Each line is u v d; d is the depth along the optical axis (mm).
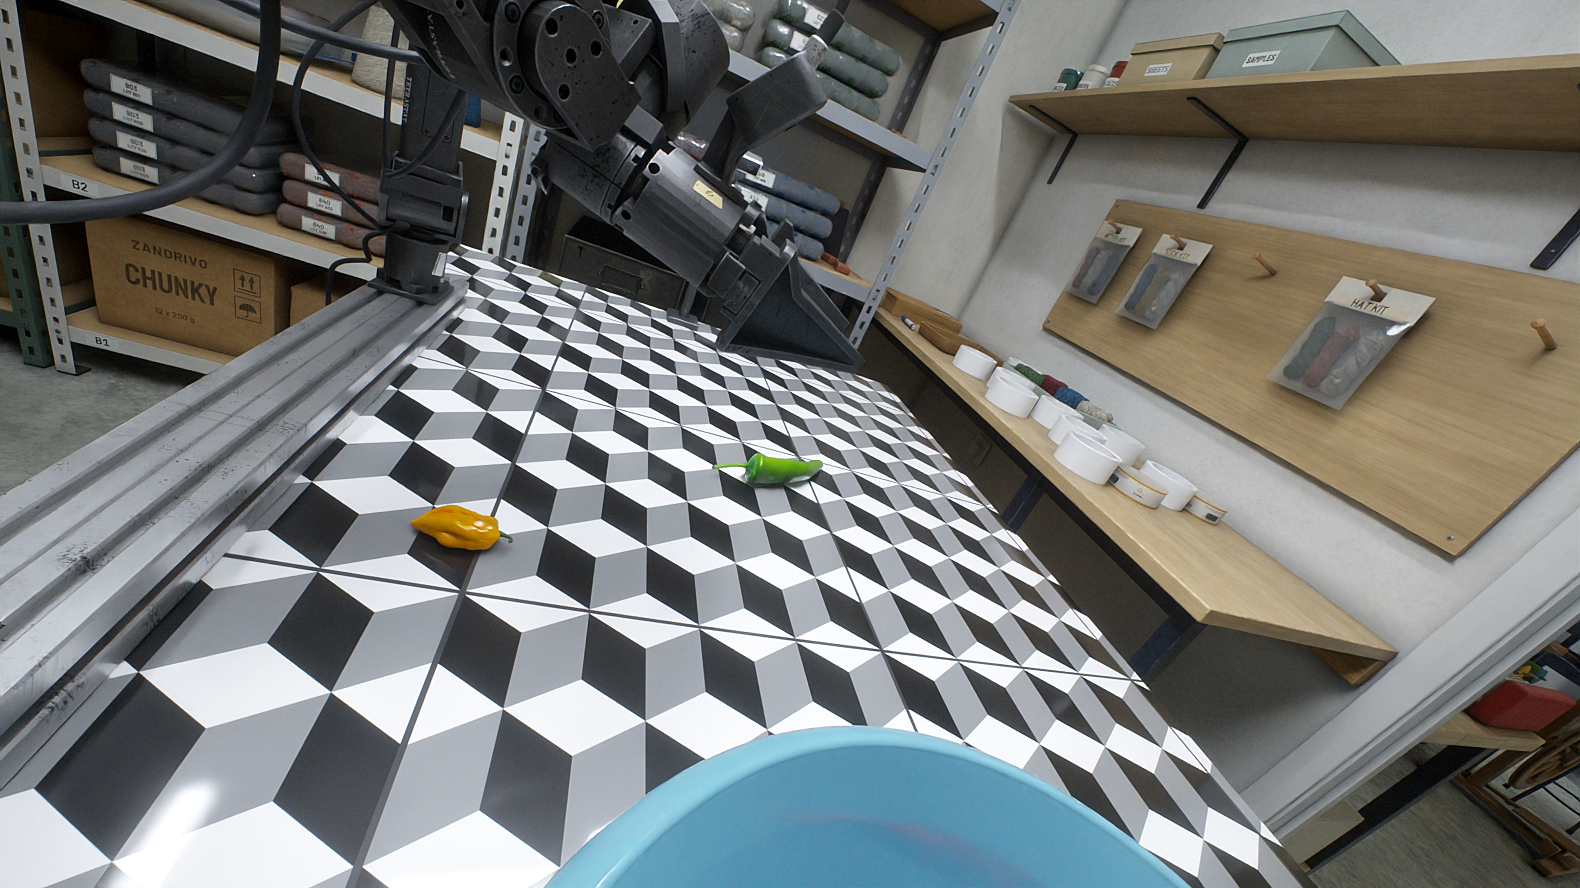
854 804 220
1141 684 594
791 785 200
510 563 396
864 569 576
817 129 1747
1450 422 814
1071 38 1743
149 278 1287
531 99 223
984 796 229
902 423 1073
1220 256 1226
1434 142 905
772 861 212
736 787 181
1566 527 687
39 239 1275
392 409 491
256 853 211
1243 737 981
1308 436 989
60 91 1221
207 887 197
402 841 235
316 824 227
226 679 258
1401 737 821
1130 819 415
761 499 616
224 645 271
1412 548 834
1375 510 875
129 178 1209
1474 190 856
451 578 364
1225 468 1130
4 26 983
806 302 280
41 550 234
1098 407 1360
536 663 337
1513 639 719
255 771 233
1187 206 1352
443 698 295
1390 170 971
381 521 380
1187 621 689
